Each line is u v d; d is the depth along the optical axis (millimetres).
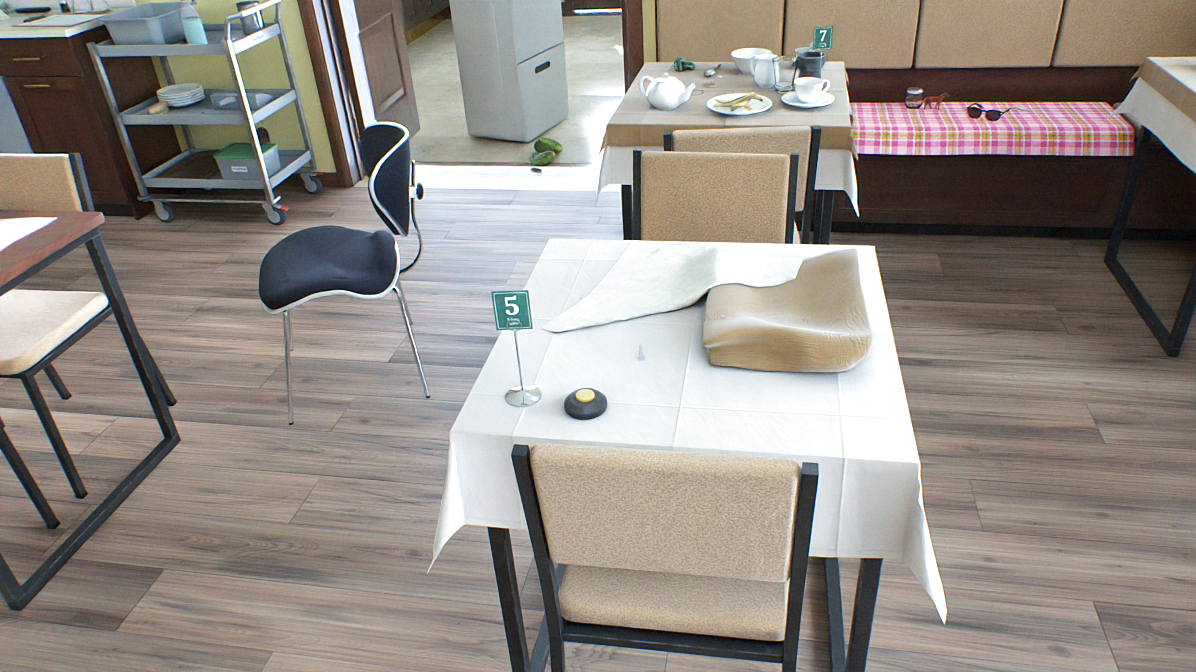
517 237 3737
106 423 2726
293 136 4286
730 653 1378
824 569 2043
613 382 1443
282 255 2701
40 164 2366
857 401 1359
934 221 3442
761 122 2537
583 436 1324
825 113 2574
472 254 3619
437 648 1914
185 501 2385
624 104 2769
